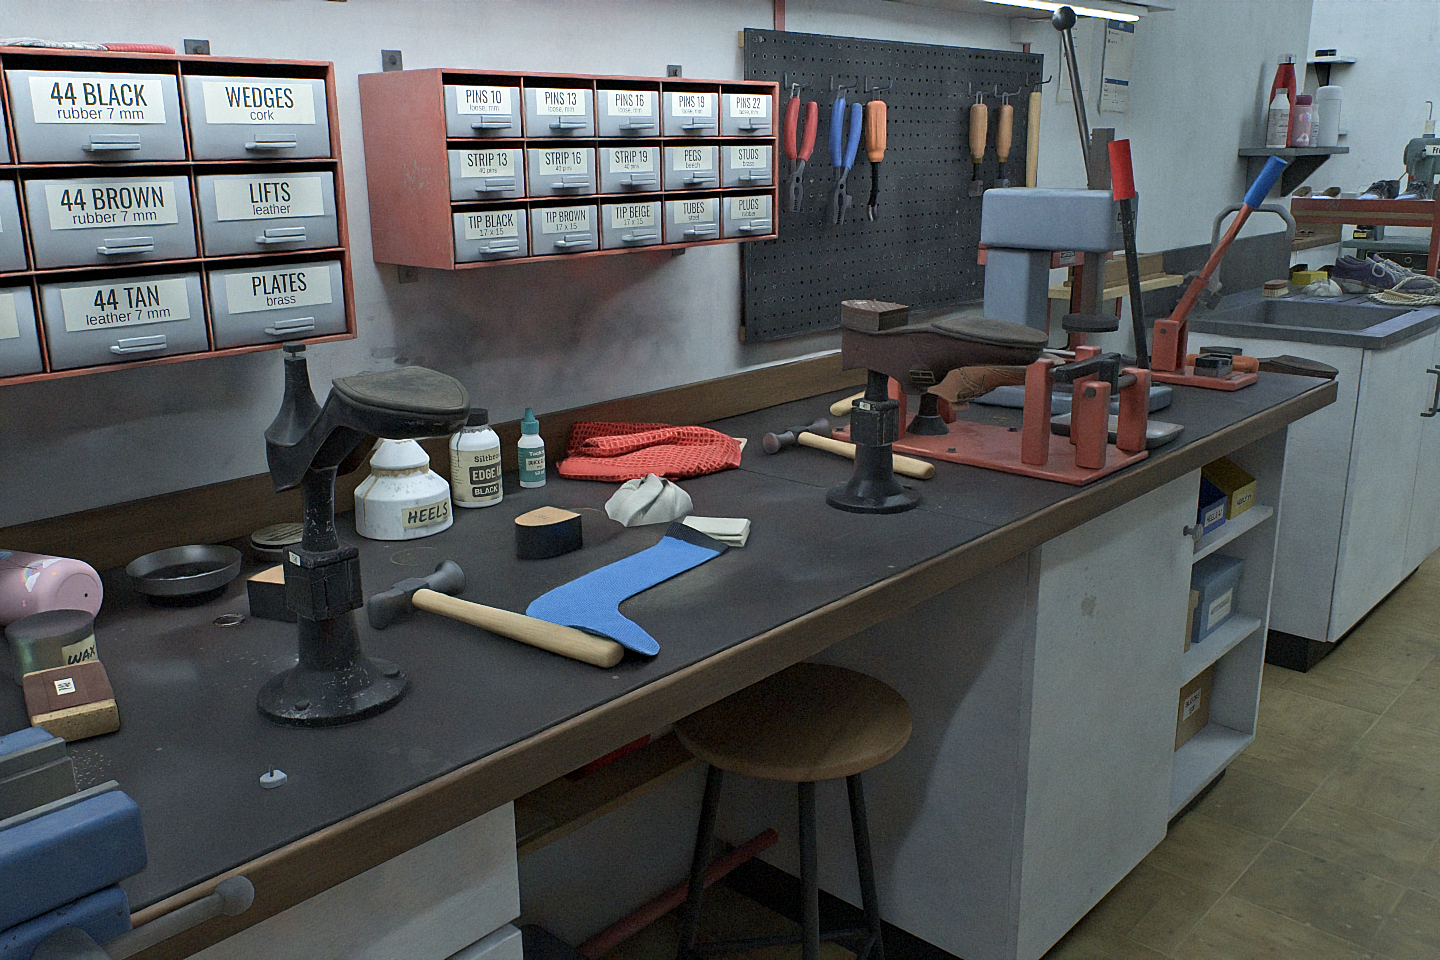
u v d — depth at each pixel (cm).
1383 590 337.5
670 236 171.7
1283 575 314.3
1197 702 256.8
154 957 76.4
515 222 151.7
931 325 143.8
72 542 133.5
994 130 255.4
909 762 191.2
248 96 121.5
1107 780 199.4
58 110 109.2
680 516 154.6
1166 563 202.1
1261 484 247.5
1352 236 583.9
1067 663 180.4
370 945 95.2
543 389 181.1
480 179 146.9
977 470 174.7
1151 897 224.0
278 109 124.0
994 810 182.0
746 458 182.7
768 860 217.8
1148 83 308.5
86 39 127.8
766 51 200.6
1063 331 297.7
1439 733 284.2
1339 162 581.3
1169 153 324.4
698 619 121.2
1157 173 321.1
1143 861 235.2
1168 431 187.2
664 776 185.4
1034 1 207.8
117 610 125.2
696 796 223.9
